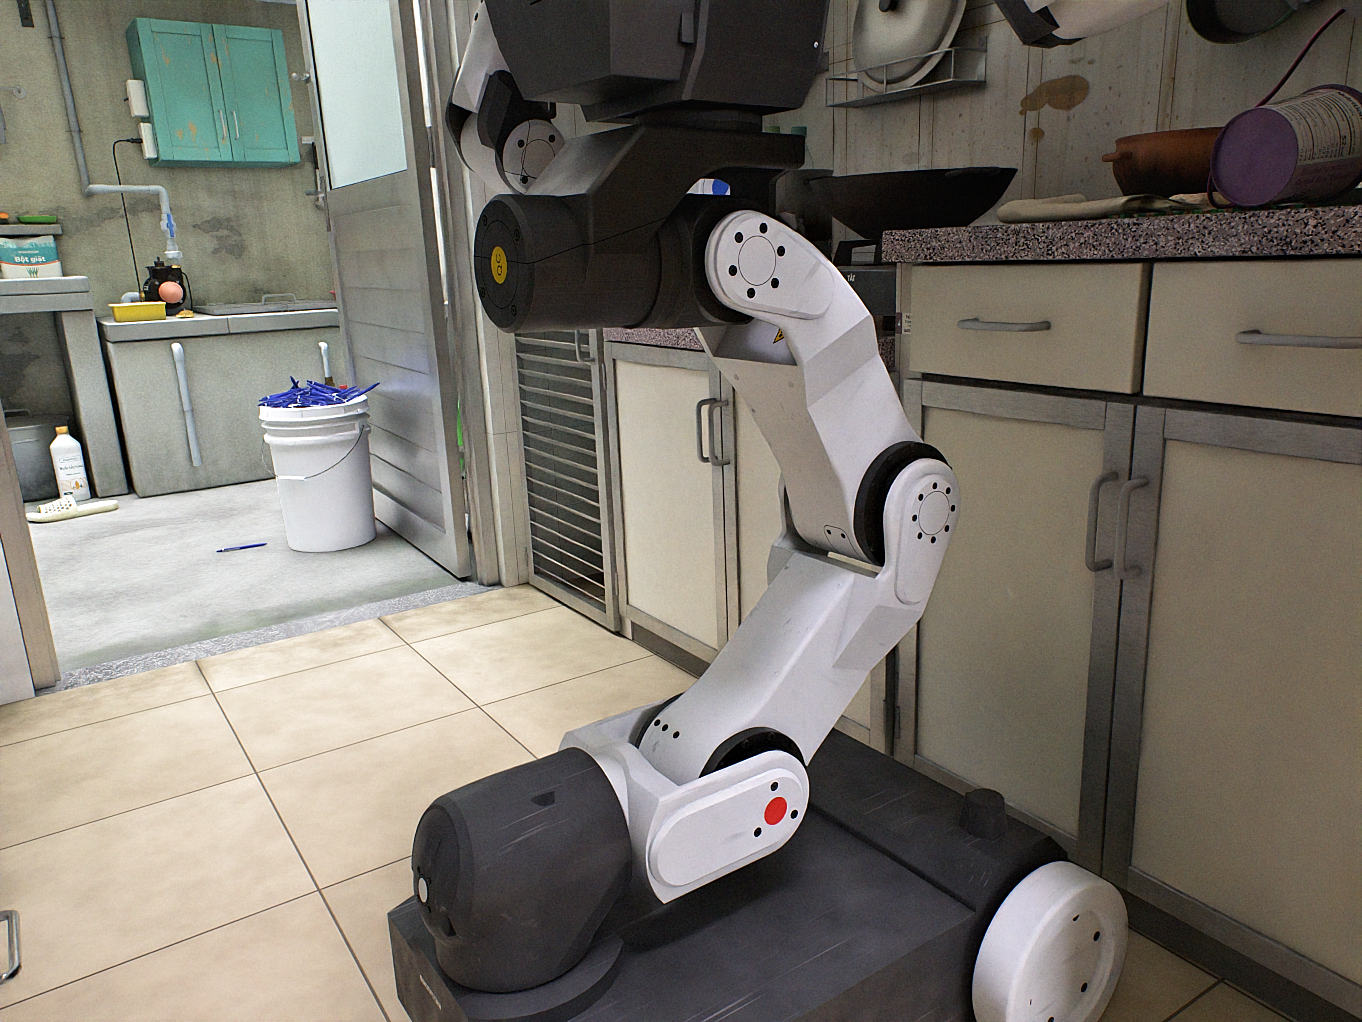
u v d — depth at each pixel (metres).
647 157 0.832
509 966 0.907
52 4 3.834
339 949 1.273
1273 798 1.060
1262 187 1.020
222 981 1.228
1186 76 1.600
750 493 1.730
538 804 0.930
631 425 2.027
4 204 3.891
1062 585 1.229
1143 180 1.441
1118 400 1.133
